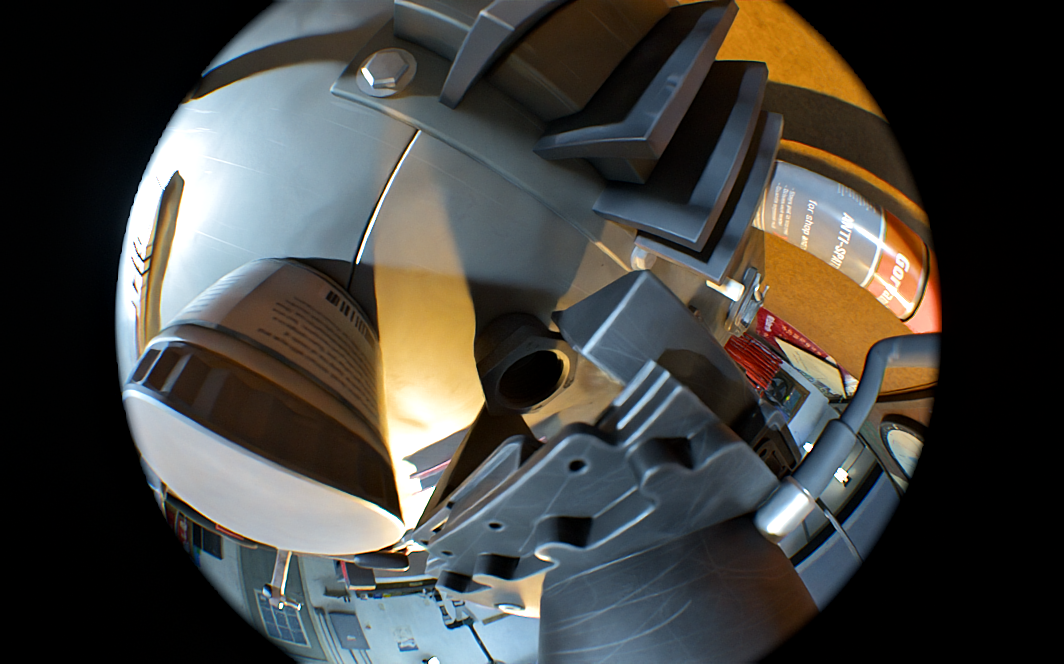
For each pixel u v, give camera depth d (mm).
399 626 1030
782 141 104
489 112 59
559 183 83
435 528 50
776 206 101
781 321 452
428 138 60
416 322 94
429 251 82
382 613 1104
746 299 241
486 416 103
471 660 861
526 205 88
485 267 95
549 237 100
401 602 1411
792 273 270
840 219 55
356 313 71
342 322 59
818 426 2050
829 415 1829
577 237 106
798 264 237
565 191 85
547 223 96
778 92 60
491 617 1698
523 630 1590
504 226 89
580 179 85
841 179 65
